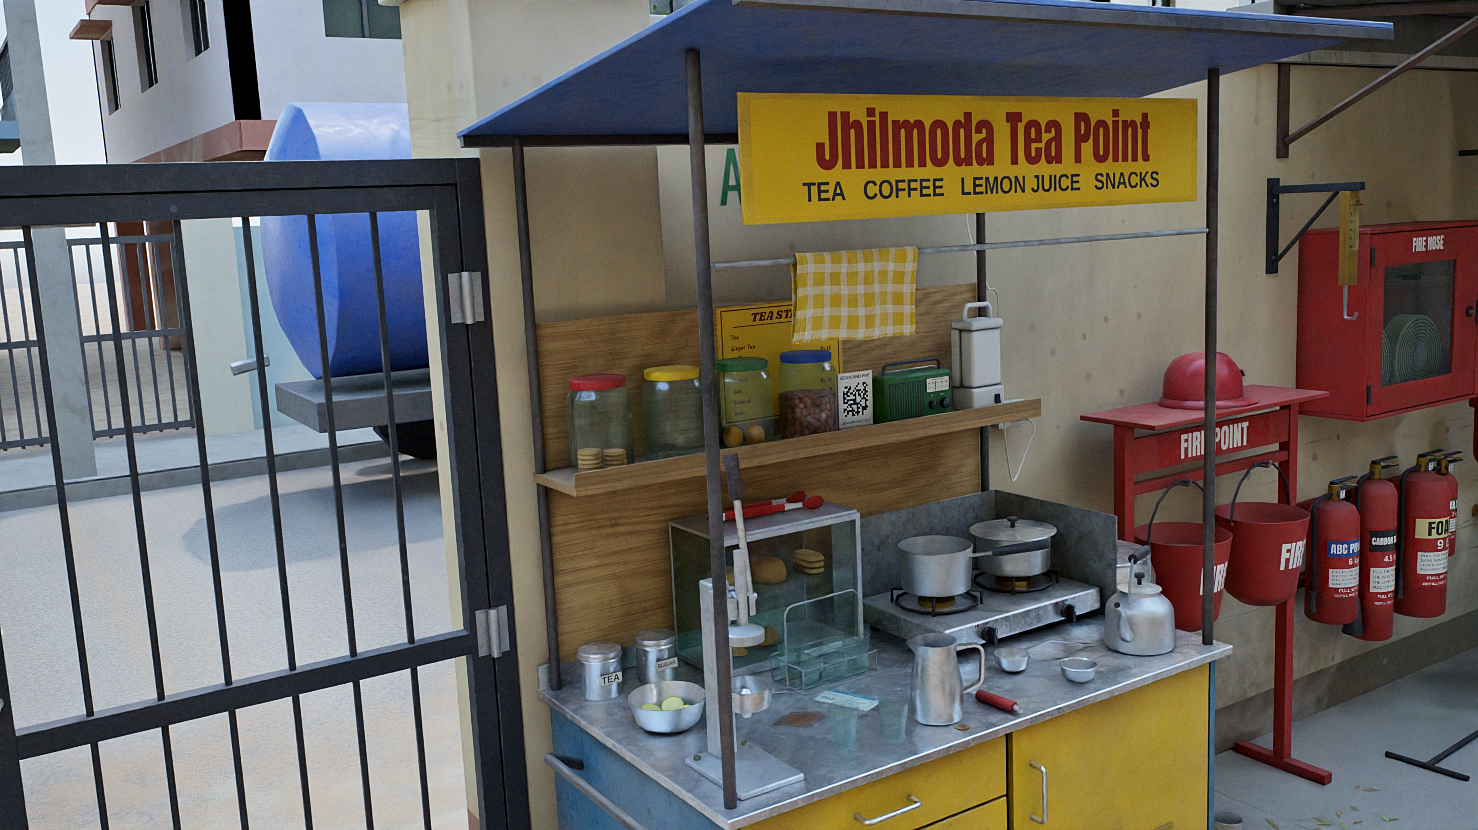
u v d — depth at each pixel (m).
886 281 2.139
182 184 2.195
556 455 2.597
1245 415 4.051
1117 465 3.481
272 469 2.343
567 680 2.670
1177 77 2.628
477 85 2.465
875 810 2.245
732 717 2.059
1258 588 3.716
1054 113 2.300
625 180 2.660
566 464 2.612
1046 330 3.524
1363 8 3.717
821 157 2.030
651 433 2.713
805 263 2.037
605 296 2.662
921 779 2.298
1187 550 3.462
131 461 2.211
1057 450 3.597
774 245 3.001
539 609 2.655
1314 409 4.131
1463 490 4.830
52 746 2.179
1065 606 2.856
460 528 2.546
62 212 2.104
